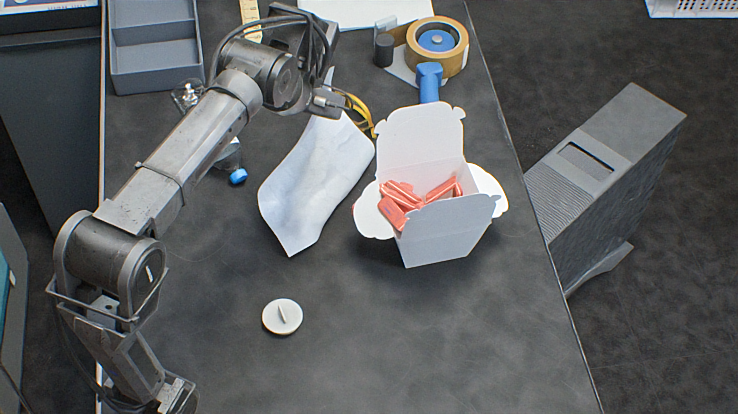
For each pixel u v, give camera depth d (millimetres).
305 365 1230
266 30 1019
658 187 2567
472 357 1235
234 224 1369
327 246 1344
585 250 2152
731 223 2492
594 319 2318
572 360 1231
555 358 1233
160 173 862
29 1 1973
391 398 1200
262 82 953
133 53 1582
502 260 1327
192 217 1377
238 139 1468
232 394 1205
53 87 2022
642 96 2119
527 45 2909
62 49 1939
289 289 1301
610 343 2277
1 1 1974
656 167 2172
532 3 3026
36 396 2203
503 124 1483
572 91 2788
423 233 1226
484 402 1196
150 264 823
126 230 819
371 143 1415
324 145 1448
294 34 1009
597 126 2065
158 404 1033
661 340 2281
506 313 1275
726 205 2528
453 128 1285
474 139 1465
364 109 1454
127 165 1438
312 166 1426
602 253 2311
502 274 1313
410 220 1182
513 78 2823
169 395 1006
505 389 1207
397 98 1519
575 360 1231
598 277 2392
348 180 1385
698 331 2296
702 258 2425
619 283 2381
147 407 1026
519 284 1303
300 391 1207
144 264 812
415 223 1193
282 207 1371
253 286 1304
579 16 2987
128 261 801
